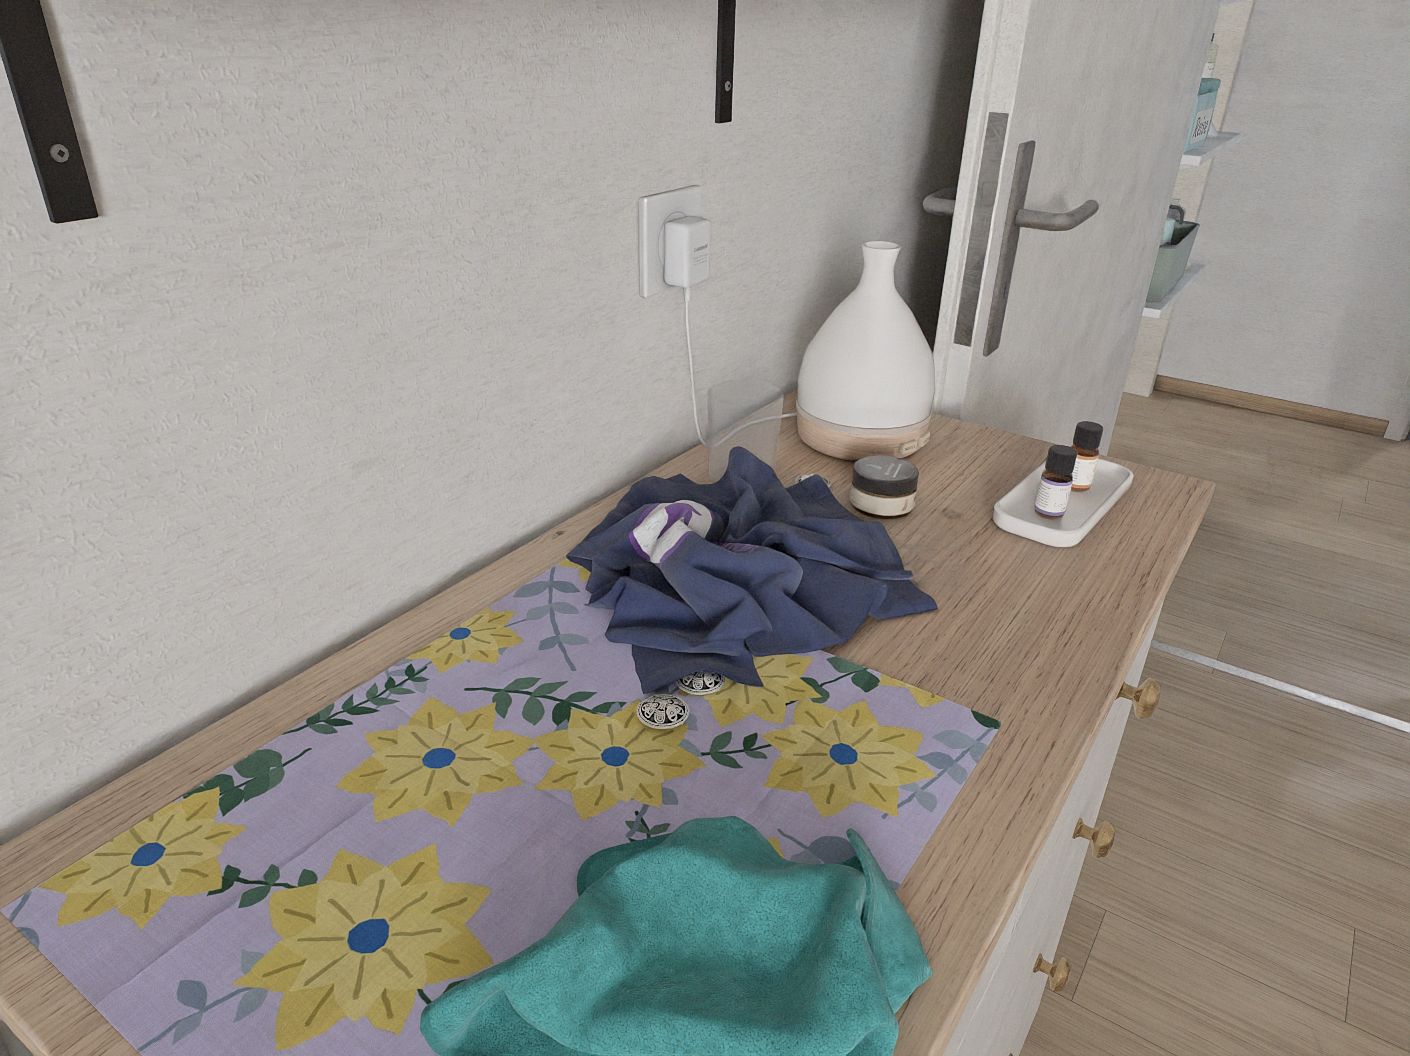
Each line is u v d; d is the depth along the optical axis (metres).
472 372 0.701
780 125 0.948
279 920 0.457
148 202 0.483
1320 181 3.069
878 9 1.042
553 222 0.725
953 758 0.565
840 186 1.089
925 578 0.743
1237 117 3.127
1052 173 1.106
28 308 0.452
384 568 0.686
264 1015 0.415
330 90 0.546
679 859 0.451
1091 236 1.350
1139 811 1.710
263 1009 0.418
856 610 0.680
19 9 0.410
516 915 0.463
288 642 0.635
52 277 0.457
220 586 0.581
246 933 0.451
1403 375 3.147
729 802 0.530
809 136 1.000
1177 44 1.443
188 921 0.456
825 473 0.903
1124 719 1.004
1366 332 3.158
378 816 0.515
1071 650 0.664
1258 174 3.155
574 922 0.421
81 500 0.498
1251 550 2.542
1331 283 3.159
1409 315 3.075
